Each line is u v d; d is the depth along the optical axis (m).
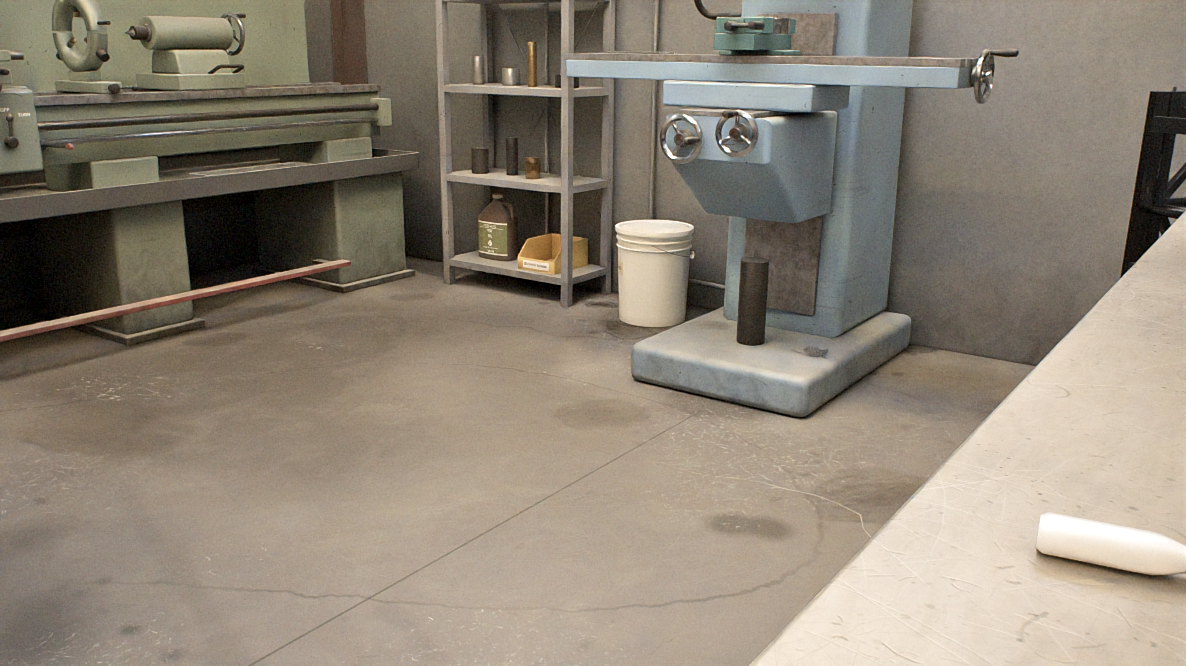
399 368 3.385
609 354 3.556
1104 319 0.594
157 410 2.983
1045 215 3.336
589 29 4.220
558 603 1.972
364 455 2.670
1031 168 3.330
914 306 3.664
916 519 0.341
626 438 2.800
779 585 2.045
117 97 3.576
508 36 4.476
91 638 1.844
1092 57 3.155
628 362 3.469
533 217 4.620
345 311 4.095
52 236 3.794
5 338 3.168
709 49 3.917
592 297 4.353
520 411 2.999
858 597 0.293
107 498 2.408
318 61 5.085
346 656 1.797
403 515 2.334
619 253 3.919
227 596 1.987
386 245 4.587
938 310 3.615
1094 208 3.245
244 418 2.925
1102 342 0.548
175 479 2.515
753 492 2.469
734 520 2.323
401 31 4.846
